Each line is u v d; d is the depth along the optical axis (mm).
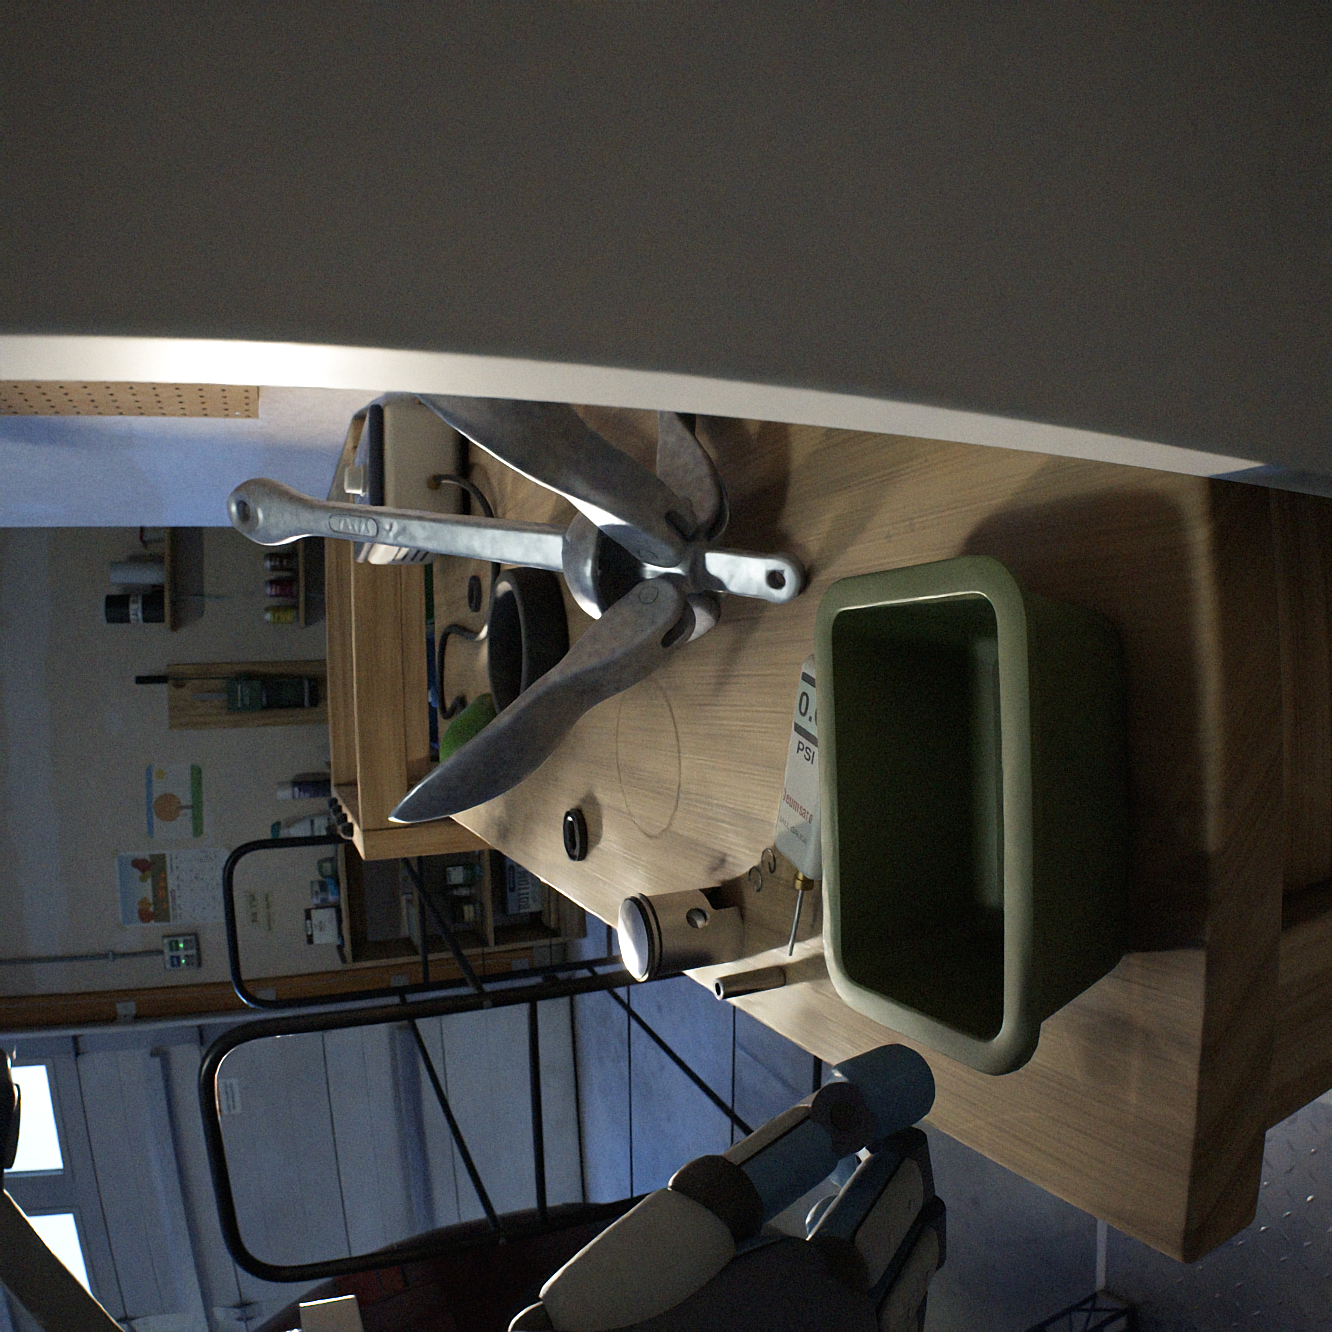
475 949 3271
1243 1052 209
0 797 2866
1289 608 272
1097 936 217
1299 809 271
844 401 110
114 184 74
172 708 3125
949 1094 294
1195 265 139
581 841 629
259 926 3228
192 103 77
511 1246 2041
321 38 82
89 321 73
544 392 102
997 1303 1429
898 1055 175
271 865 3262
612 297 94
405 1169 3304
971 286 116
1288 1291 782
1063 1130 247
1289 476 156
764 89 104
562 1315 127
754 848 418
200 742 3179
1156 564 221
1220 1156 205
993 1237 1454
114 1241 2823
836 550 354
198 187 77
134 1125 2902
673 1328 124
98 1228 2804
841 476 349
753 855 419
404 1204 3293
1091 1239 1252
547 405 337
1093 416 124
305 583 3364
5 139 69
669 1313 127
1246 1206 211
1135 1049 225
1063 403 122
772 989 404
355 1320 584
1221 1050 204
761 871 412
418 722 1740
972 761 275
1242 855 209
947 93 117
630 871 560
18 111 70
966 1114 286
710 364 99
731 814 438
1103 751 220
